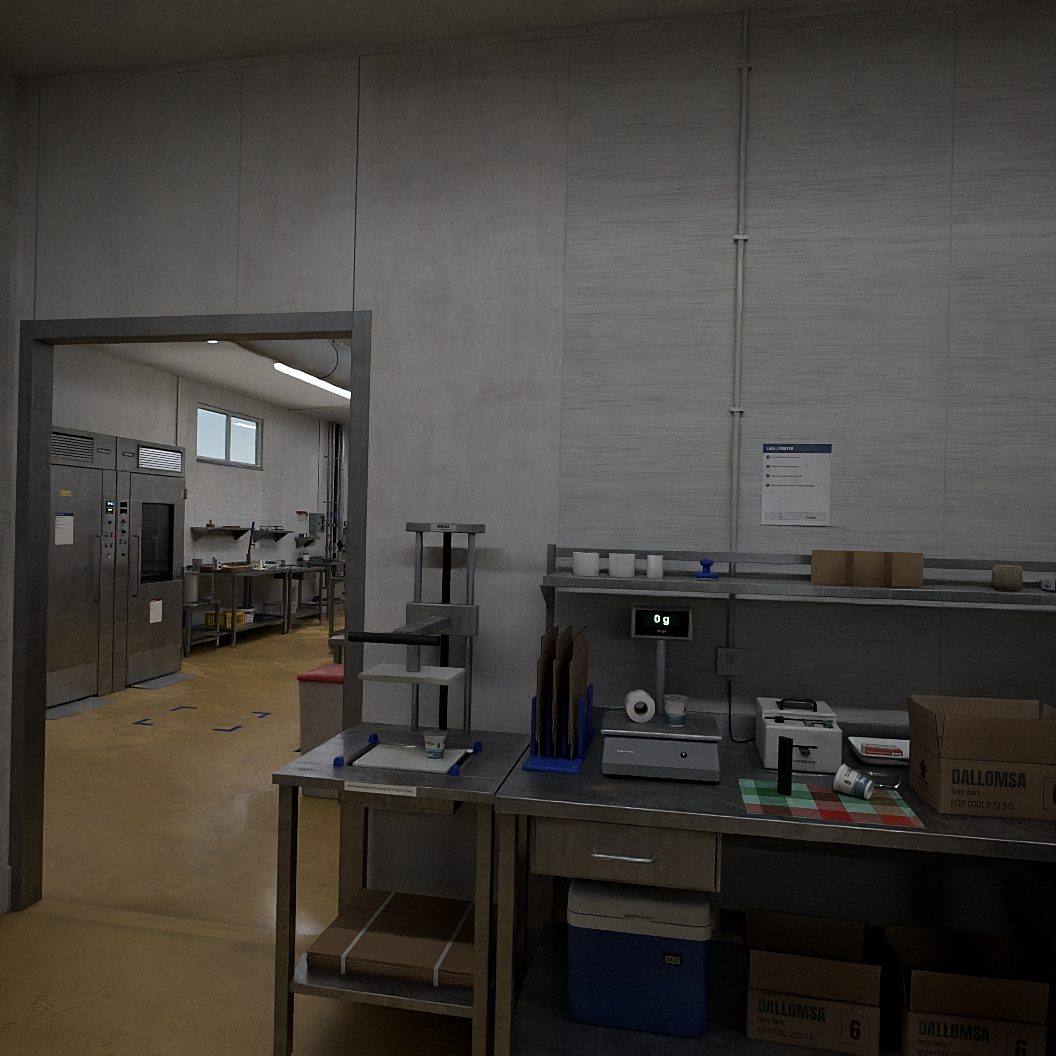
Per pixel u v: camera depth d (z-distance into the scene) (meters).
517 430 2.745
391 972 2.240
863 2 2.534
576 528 2.707
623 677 2.677
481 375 2.768
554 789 1.995
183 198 2.979
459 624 2.637
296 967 2.292
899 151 2.520
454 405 2.786
